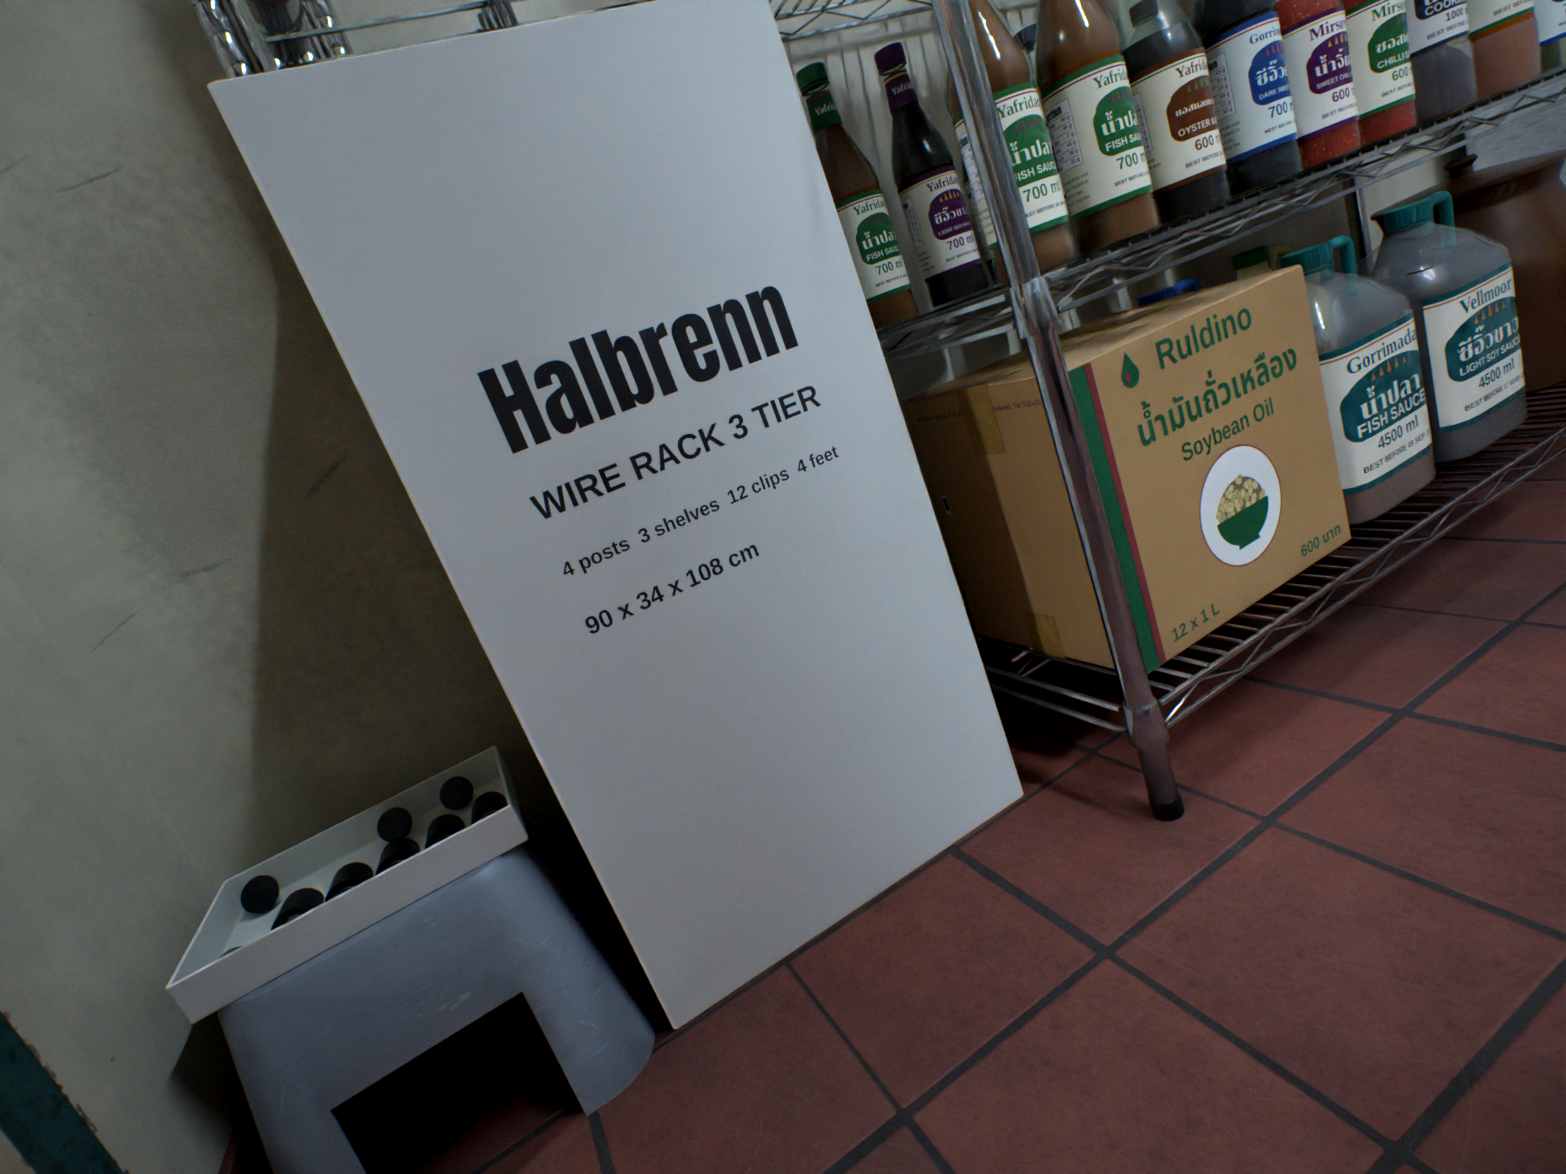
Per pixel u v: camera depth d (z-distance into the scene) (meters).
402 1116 0.717
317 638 0.796
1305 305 0.782
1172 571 0.739
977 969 0.643
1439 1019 0.485
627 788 0.657
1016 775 0.827
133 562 0.729
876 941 0.713
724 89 0.636
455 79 0.557
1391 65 0.811
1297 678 0.854
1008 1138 0.507
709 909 0.698
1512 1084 0.442
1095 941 0.627
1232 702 0.856
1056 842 0.750
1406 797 0.651
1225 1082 0.493
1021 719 0.979
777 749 0.711
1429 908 0.554
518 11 0.817
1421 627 0.861
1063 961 0.620
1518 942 0.512
